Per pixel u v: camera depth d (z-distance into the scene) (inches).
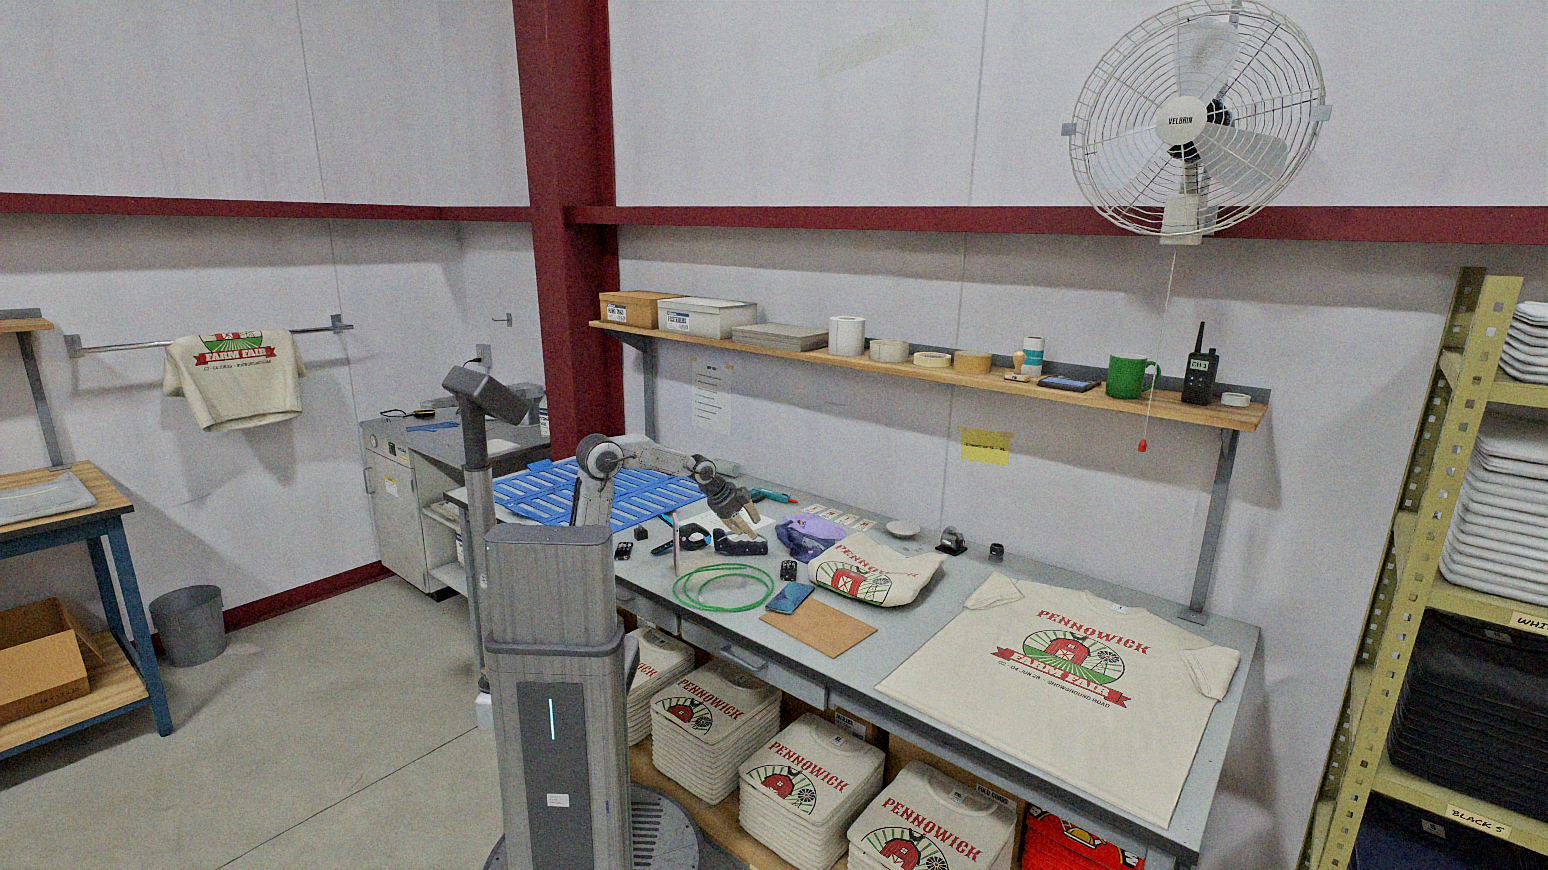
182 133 112.37
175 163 112.38
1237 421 58.70
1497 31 53.09
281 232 125.00
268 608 134.37
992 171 78.28
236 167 118.43
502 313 145.49
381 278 139.17
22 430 104.68
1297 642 69.10
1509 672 50.14
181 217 114.16
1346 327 62.01
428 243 144.89
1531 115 52.87
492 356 151.26
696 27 99.78
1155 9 66.03
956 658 63.36
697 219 96.32
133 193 109.24
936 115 80.93
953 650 64.59
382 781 95.27
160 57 108.77
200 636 118.14
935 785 74.79
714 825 79.59
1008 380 72.56
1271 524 68.48
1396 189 58.26
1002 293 80.29
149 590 119.89
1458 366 48.89
